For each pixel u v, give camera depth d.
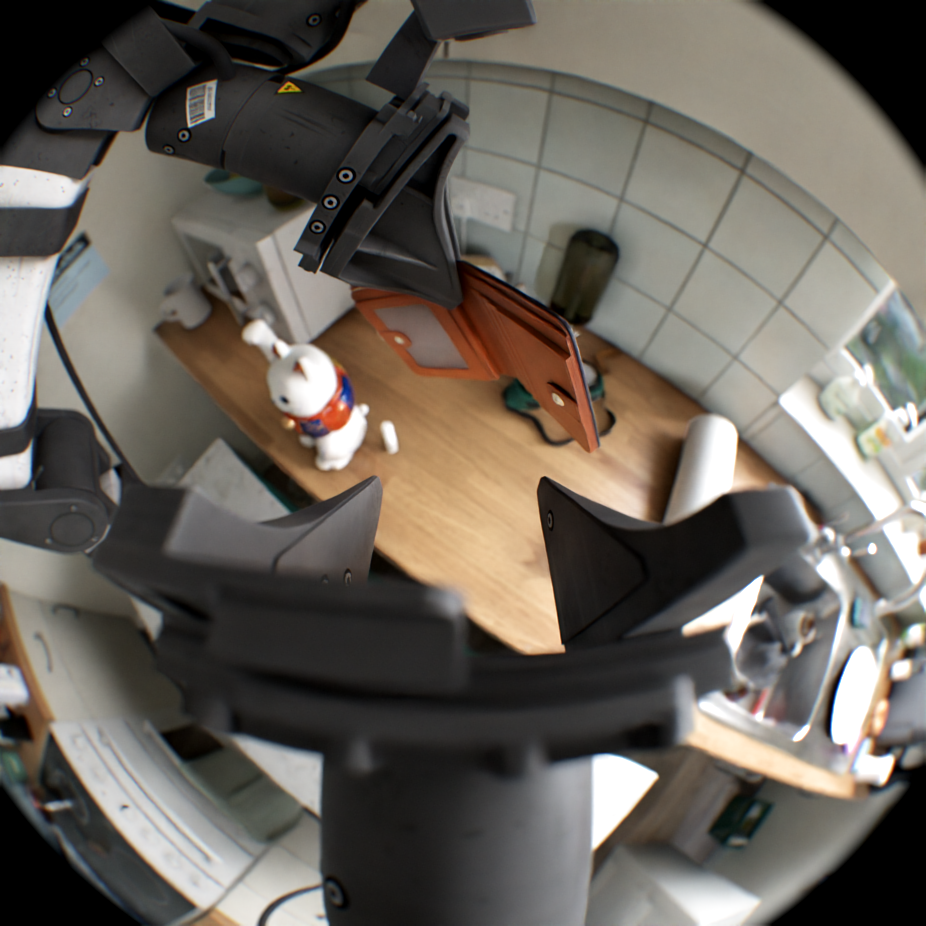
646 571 0.066
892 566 0.382
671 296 0.513
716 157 0.267
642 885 0.505
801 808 0.460
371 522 0.143
